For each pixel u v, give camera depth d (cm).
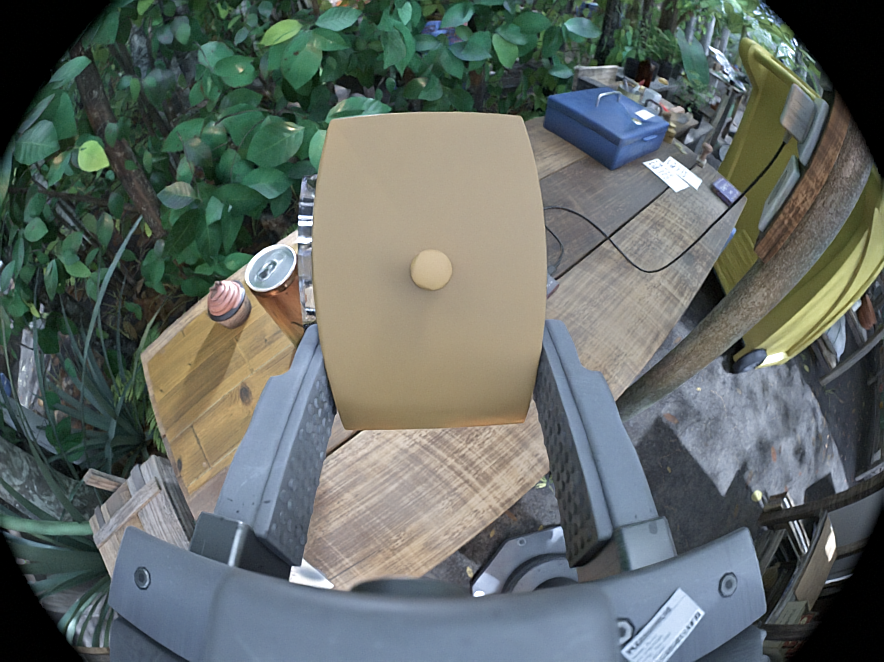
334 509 33.8
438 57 100.3
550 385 8.9
